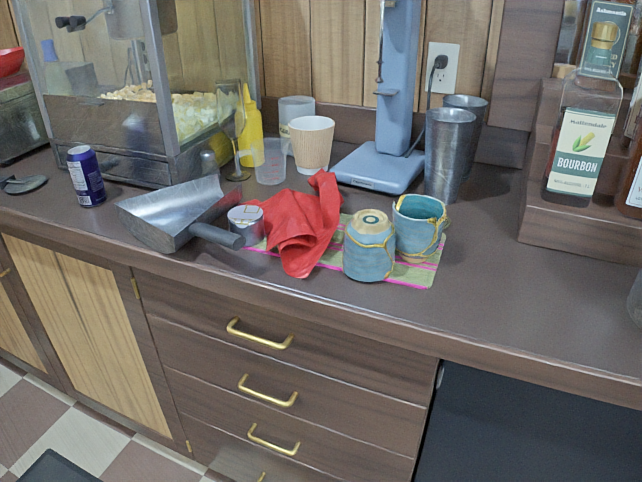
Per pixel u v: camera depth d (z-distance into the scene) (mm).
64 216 871
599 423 604
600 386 511
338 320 640
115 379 1192
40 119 1168
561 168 672
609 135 622
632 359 521
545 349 546
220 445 1107
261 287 673
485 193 914
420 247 672
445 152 803
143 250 758
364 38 1033
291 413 883
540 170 779
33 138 1161
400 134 957
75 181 862
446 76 991
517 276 676
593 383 513
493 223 811
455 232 787
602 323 580
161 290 850
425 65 1005
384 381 717
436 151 811
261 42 1146
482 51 937
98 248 811
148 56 766
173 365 986
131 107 848
